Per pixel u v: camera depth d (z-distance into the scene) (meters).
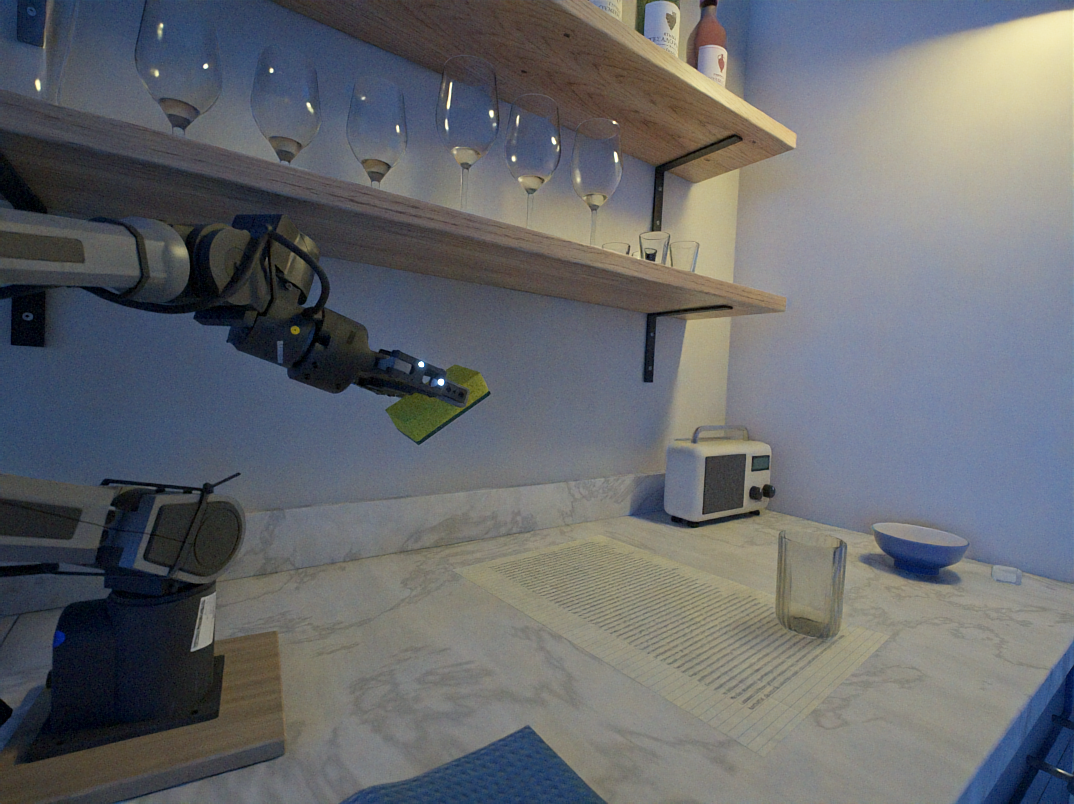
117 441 0.557
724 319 1.195
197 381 0.597
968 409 0.844
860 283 0.982
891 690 0.445
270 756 0.331
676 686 0.435
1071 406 0.747
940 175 0.882
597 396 0.971
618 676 0.446
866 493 0.965
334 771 0.324
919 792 0.330
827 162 1.037
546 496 0.885
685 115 0.831
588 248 0.647
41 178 0.429
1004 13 0.819
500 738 0.362
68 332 0.529
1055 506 0.758
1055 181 0.766
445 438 0.788
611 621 0.550
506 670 0.447
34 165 0.401
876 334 0.957
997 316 0.817
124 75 0.545
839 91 1.021
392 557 0.713
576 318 0.931
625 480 0.998
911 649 0.520
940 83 0.886
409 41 0.680
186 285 0.350
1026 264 0.790
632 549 0.798
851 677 0.462
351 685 0.415
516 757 0.334
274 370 0.644
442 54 0.704
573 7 0.614
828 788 0.330
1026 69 0.796
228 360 0.614
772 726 0.388
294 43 0.639
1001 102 0.819
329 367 0.457
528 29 0.646
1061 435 0.755
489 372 0.829
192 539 0.335
